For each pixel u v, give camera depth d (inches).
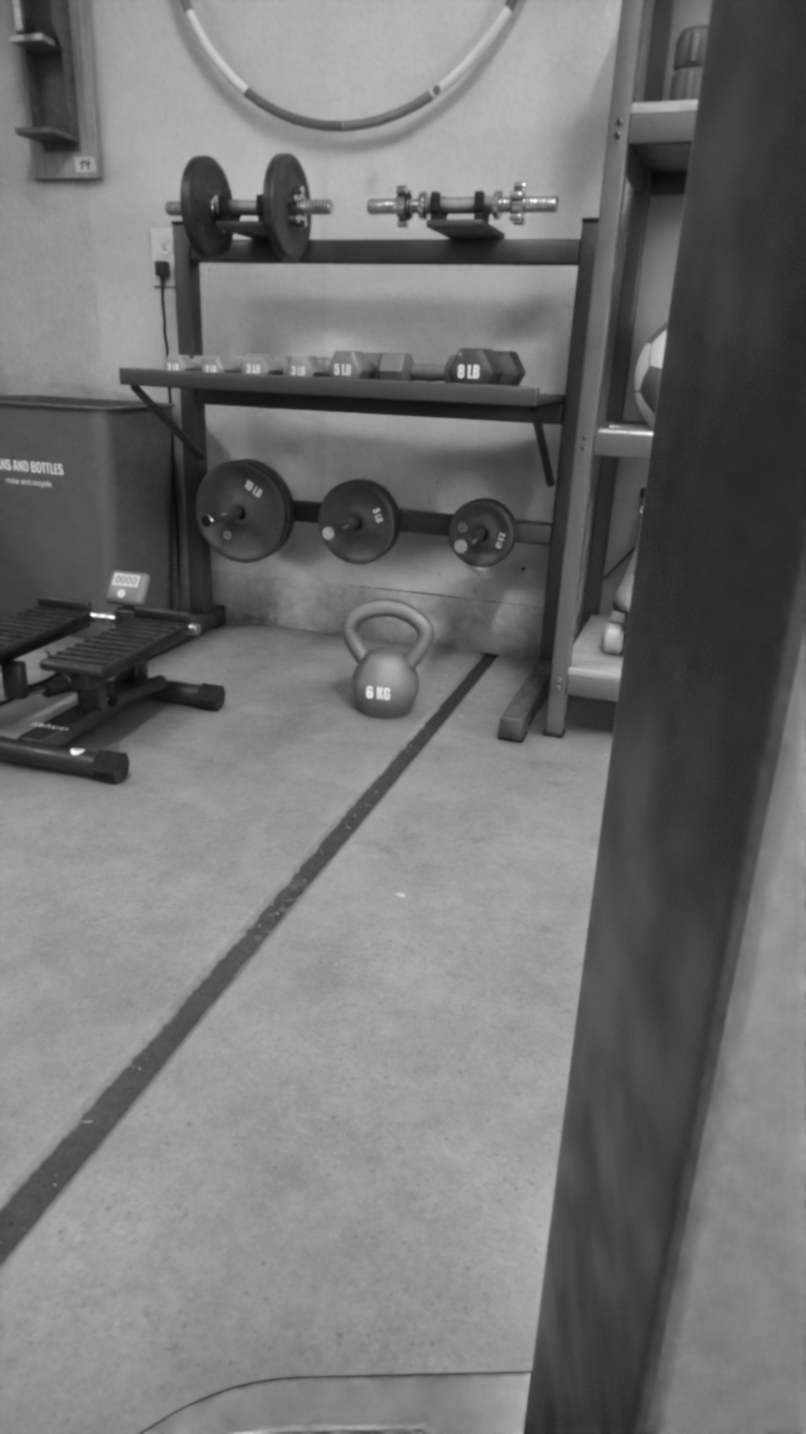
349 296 75.25
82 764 53.84
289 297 76.88
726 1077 4.81
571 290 69.77
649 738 5.78
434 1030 35.09
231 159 74.77
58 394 86.97
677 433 5.39
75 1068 32.59
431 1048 34.17
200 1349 23.62
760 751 4.27
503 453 75.35
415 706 68.19
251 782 54.94
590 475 57.20
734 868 4.52
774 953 4.52
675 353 5.46
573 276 69.41
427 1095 31.98
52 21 72.78
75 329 84.20
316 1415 19.13
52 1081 31.98
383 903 43.17
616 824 6.45
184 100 74.47
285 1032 34.68
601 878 6.80
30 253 83.19
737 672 4.51
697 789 4.99
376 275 74.03
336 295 75.57
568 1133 7.65
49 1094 31.42
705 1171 5.05
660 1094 5.49
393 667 64.15
